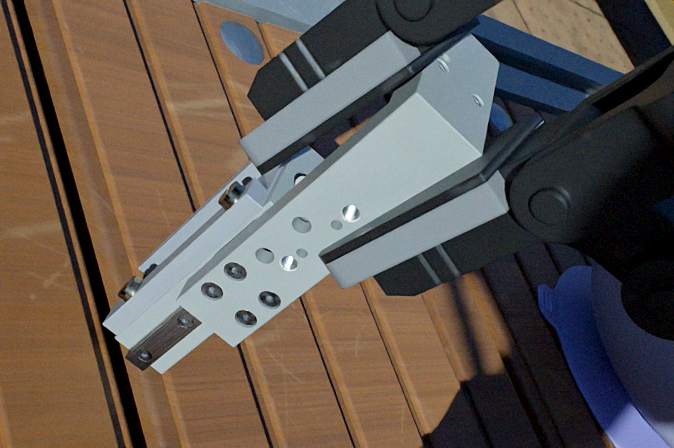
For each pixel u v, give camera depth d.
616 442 0.314
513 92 0.424
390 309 0.270
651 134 0.111
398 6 0.119
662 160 0.112
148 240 0.219
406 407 0.251
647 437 0.325
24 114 0.215
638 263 0.121
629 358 0.304
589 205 0.120
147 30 0.264
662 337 0.123
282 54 0.140
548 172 0.120
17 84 0.218
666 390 0.295
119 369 0.205
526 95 0.433
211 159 0.252
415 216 0.136
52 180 0.212
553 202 0.120
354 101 0.132
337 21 0.132
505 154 0.133
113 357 0.207
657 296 0.119
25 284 0.190
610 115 0.114
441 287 0.296
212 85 0.270
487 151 0.139
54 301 0.192
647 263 0.119
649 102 0.105
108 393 0.191
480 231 0.136
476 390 0.278
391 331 0.265
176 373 0.203
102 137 0.228
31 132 0.213
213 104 0.266
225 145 0.259
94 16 0.251
